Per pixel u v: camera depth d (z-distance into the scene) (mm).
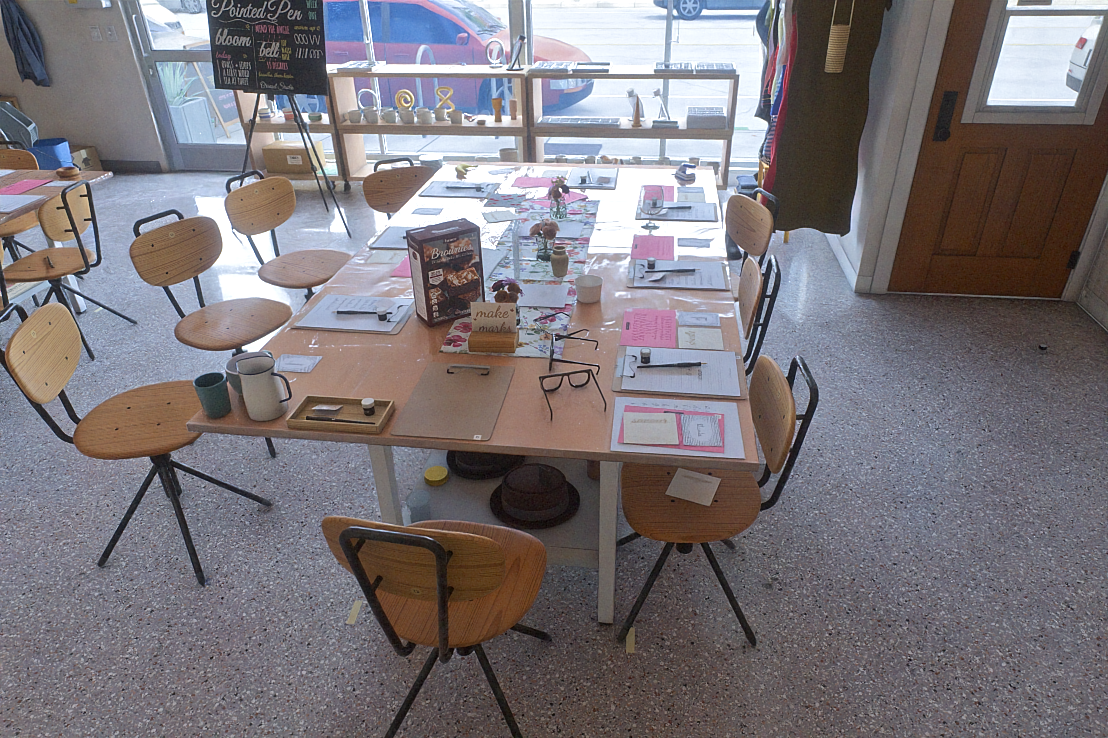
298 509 2650
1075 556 2392
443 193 3368
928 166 3769
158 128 6405
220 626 2203
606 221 3021
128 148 6501
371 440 1749
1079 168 3677
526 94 5378
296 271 3280
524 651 2108
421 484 2351
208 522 2598
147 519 2617
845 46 3579
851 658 2071
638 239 2833
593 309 2313
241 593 2313
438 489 2328
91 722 1938
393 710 1954
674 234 2878
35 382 2036
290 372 2006
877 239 3995
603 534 1992
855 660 2065
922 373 3391
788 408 1800
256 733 1903
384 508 2054
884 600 2248
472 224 2182
